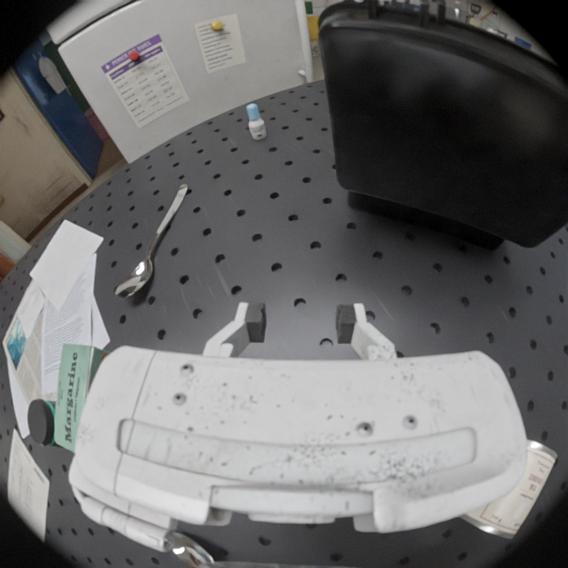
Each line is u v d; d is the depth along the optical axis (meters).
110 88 0.381
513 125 0.083
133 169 0.448
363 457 0.076
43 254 0.400
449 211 0.188
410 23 0.067
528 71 0.050
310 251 0.293
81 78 0.315
